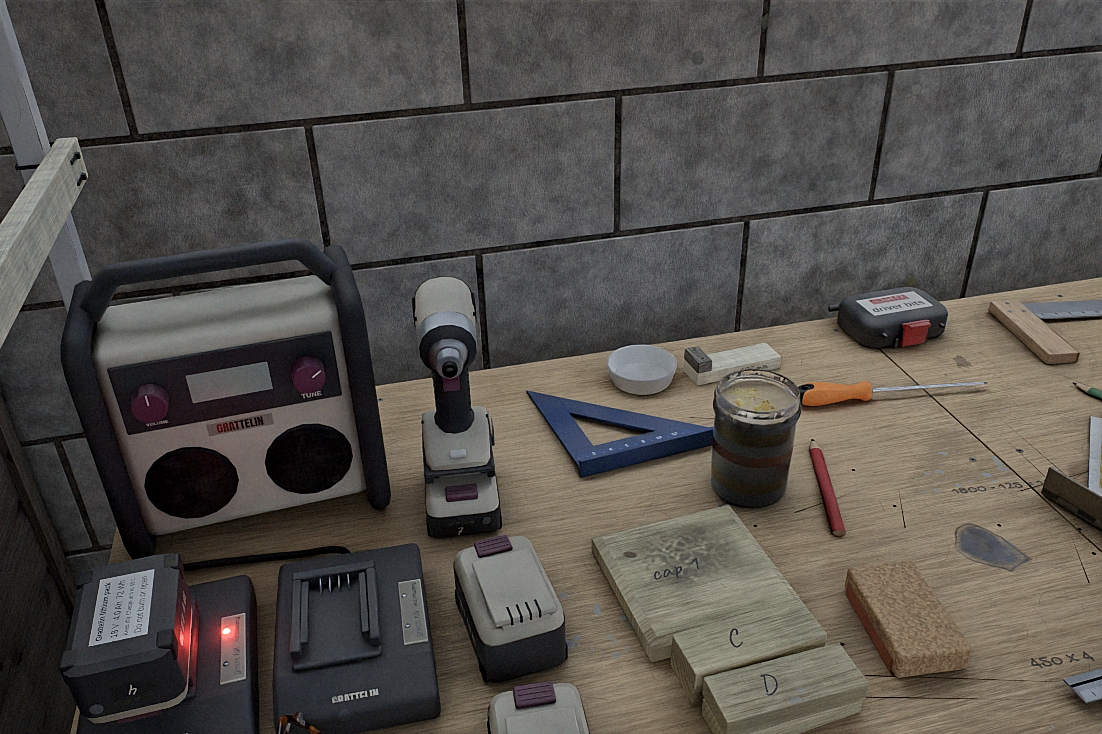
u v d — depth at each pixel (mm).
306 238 1373
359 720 741
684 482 1019
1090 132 1618
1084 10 1495
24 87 961
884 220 1608
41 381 1385
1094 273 1786
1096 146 1637
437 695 750
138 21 1177
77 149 1039
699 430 1064
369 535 958
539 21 1297
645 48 1352
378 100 1298
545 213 1445
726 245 1554
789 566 905
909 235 1637
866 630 832
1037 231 1700
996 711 758
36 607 1404
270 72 1246
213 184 1301
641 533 918
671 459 1055
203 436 885
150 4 1171
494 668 781
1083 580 880
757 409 940
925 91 1499
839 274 1642
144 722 717
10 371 1365
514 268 1480
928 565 902
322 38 1240
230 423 887
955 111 1531
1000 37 1484
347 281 881
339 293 864
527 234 1456
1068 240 1729
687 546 901
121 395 837
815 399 1122
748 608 831
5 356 1352
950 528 946
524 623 764
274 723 730
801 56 1418
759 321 1652
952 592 871
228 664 758
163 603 706
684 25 1349
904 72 1473
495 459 1063
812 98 1458
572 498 1001
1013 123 1571
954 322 1307
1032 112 1569
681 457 1058
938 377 1187
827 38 1414
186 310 885
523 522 969
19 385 1379
